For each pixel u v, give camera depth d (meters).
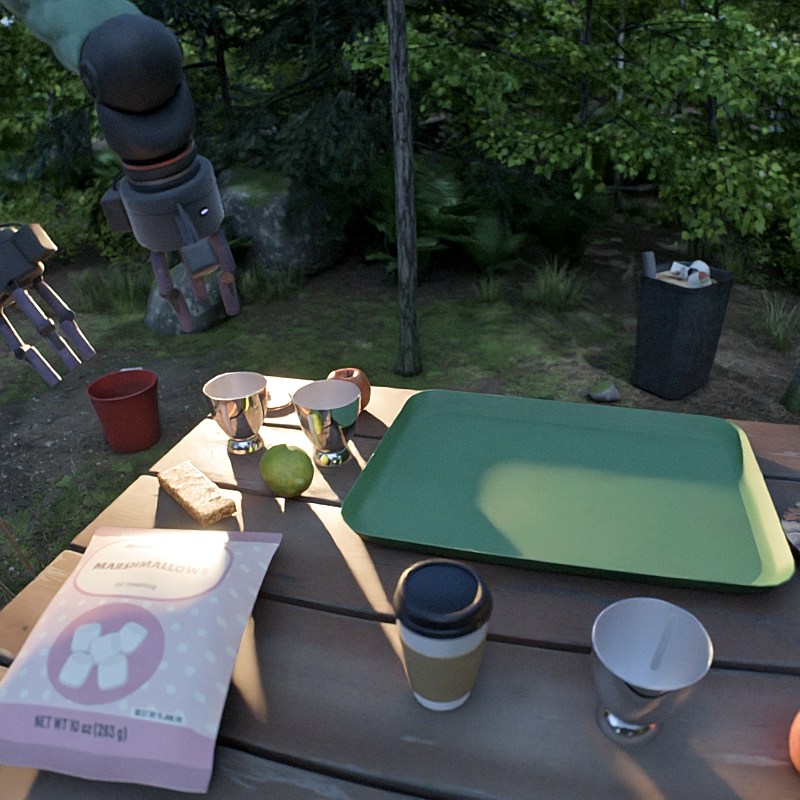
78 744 0.356
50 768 0.342
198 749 0.361
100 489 1.992
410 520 0.631
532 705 0.426
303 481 0.648
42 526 1.804
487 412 0.832
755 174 3.110
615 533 0.598
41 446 2.264
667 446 0.742
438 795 0.371
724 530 0.590
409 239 2.504
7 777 0.363
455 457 0.738
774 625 0.474
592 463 0.715
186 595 0.456
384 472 0.708
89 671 0.389
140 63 0.400
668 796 0.351
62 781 0.365
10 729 0.360
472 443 0.766
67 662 0.393
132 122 0.433
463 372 2.778
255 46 3.818
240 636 0.453
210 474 0.719
